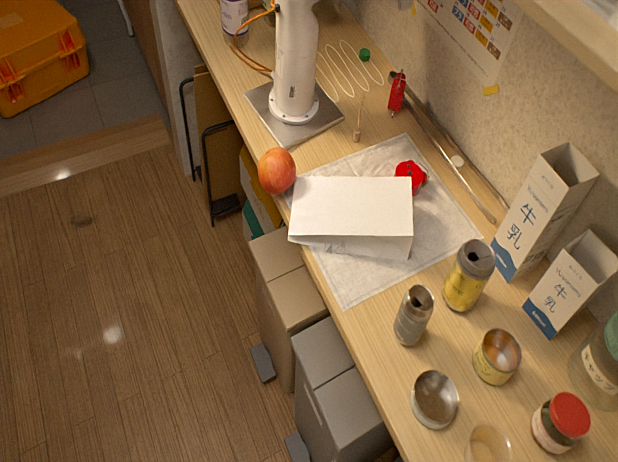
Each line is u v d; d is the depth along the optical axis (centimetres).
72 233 198.6
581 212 88.6
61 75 236.3
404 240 91.9
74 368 169.4
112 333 177.2
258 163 98.6
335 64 126.4
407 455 75.8
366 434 118.7
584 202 87.5
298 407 150.1
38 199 206.1
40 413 160.8
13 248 192.7
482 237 100.0
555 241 95.8
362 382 124.0
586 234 82.7
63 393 164.7
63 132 227.5
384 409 79.3
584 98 82.1
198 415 164.2
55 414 161.0
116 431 159.6
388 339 86.0
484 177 107.4
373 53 130.7
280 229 147.6
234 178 199.5
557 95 86.5
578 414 73.3
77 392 165.2
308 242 95.3
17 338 173.6
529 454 77.6
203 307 185.6
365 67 127.2
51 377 167.2
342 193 97.5
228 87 118.4
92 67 253.3
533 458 77.3
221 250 200.1
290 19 95.4
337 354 127.4
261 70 121.1
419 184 102.1
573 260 78.4
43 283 185.7
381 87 123.4
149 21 191.4
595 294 82.9
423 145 113.4
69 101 238.6
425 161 110.5
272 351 164.5
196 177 220.0
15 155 217.4
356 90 122.0
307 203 97.3
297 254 143.2
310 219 94.8
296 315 132.4
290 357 147.7
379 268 93.8
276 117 112.0
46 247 194.1
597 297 90.6
